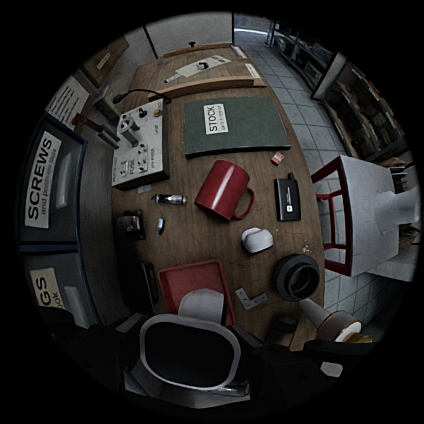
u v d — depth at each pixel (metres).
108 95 0.271
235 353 0.051
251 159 0.370
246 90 0.394
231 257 0.353
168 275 0.352
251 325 0.334
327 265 0.531
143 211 0.373
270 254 0.349
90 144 0.283
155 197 0.354
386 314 0.851
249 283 0.345
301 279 0.324
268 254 0.349
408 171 0.525
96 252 0.293
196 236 0.361
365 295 1.090
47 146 0.063
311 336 0.316
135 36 0.292
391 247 0.354
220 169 0.291
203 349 0.052
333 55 0.492
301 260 0.285
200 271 0.350
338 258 1.173
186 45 0.640
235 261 0.352
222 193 0.285
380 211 0.341
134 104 0.414
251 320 0.335
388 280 1.056
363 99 0.709
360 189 0.389
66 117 0.153
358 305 1.086
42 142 0.054
